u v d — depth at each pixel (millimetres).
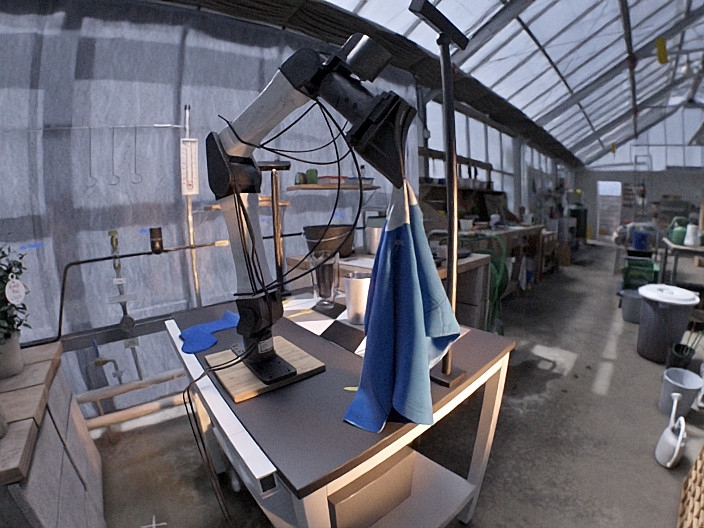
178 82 1320
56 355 826
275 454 383
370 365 446
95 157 1130
